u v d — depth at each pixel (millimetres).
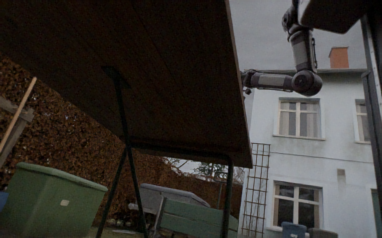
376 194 5070
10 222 1819
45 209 1880
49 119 2649
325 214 5056
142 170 4625
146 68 570
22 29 540
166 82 608
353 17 706
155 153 1340
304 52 872
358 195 5041
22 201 1876
